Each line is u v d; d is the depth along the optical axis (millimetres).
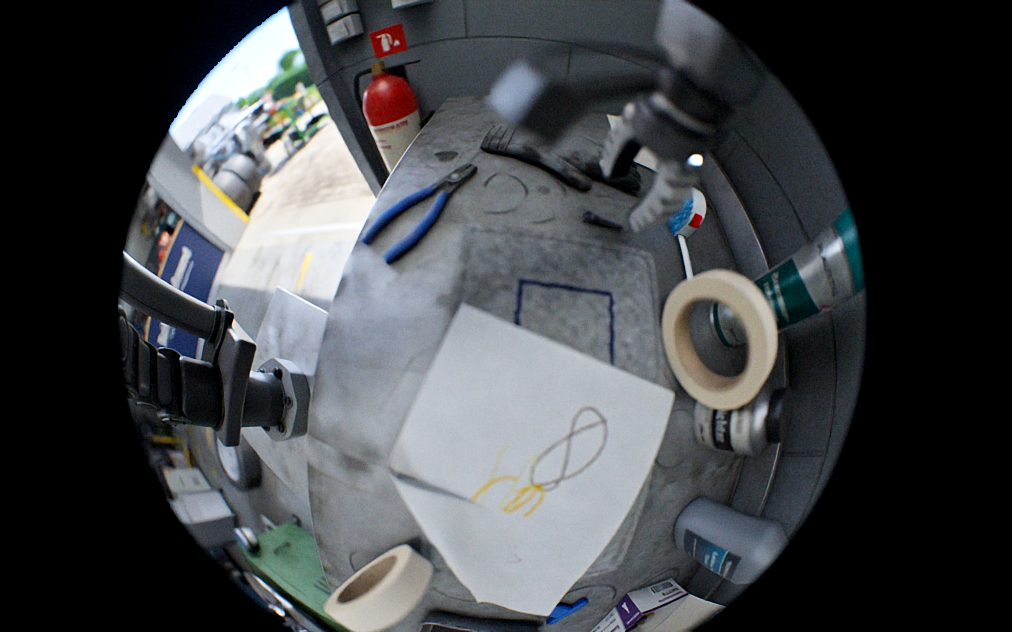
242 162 1066
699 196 167
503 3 139
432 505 128
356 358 182
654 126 68
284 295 384
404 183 245
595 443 154
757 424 80
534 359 175
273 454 277
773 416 66
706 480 131
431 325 190
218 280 1219
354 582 73
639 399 162
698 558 59
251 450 764
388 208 233
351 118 440
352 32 143
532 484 145
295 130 1673
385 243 217
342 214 1341
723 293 101
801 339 91
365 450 158
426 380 172
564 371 172
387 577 70
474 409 165
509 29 219
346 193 1414
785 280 77
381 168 705
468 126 287
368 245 218
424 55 293
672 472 141
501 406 165
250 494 677
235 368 161
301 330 359
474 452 155
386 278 205
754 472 97
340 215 1339
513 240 208
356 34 157
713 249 215
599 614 75
